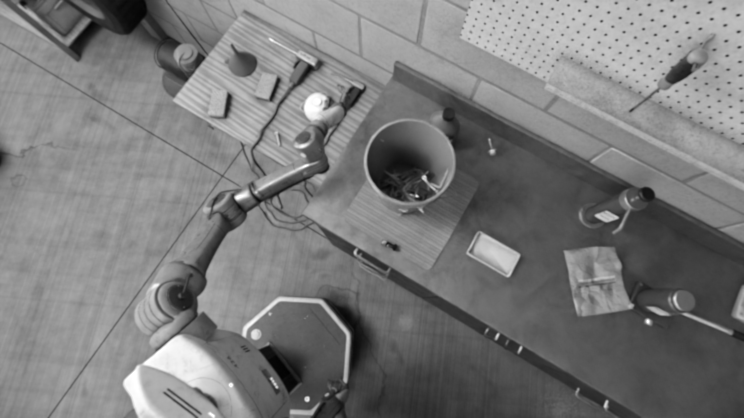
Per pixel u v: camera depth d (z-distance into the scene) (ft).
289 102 5.100
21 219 7.381
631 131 2.957
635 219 4.439
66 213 7.414
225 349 2.899
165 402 2.050
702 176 3.549
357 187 4.501
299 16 4.828
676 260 4.336
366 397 6.717
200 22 6.706
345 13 4.270
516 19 3.023
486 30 3.285
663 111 2.991
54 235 7.317
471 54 3.766
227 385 2.579
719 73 2.540
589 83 3.041
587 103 2.951
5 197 7.477
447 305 5.279
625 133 3.588
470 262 4.314
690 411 3.984
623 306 4.168
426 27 3.770
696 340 4.143
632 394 4.017
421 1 3.509
